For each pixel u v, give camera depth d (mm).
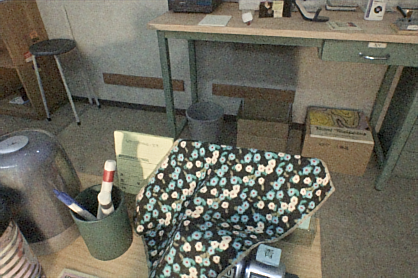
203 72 2052
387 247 1311
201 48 1955
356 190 1601
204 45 1937
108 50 2167
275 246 440
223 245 363
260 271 353
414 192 1577
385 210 1482
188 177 464
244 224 406
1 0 1905
